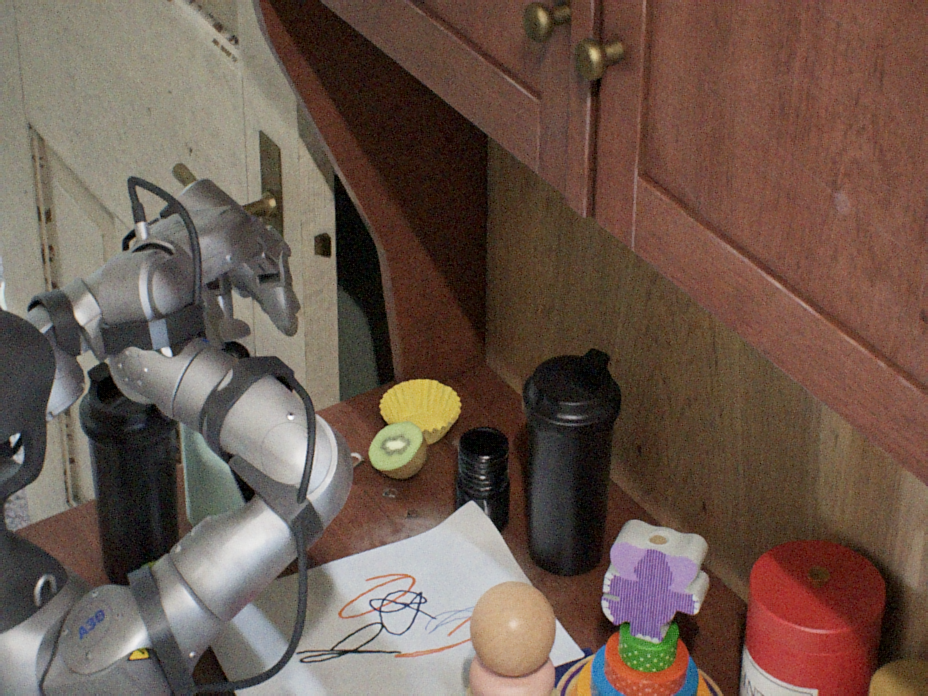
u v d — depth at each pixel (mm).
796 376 1499
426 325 2389
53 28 2823
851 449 1965
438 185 2314
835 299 1453
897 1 1327
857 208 1410
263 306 2135
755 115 1469
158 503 2131
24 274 3186
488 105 1727
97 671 1713
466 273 2388
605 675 1993
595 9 1562
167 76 2559
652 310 2162
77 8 2736
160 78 2578
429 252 2346
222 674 2088
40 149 3016
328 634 2129
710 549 2195
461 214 2348
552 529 2168
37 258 3119
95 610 1734
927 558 1920
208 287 1936
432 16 1767
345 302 2775
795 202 1459
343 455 1739
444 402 2381
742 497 2125
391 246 2314
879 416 1438
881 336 1425
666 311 2143
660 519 2255
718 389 2108
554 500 2149
